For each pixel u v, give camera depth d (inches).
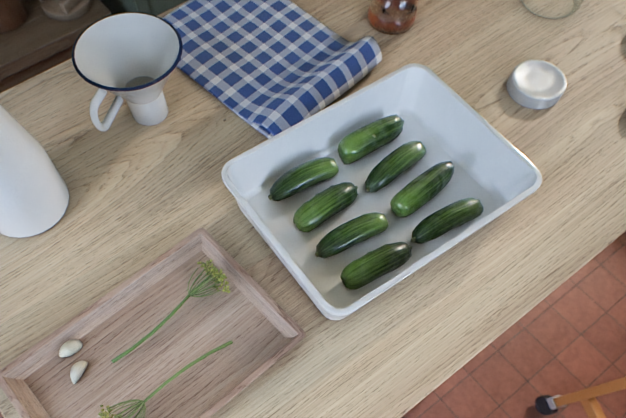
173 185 18.13
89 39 17.09
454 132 18.04
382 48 20.83
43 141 18.83
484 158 17.50
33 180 15.29
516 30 21.28
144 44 17.89
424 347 15.85
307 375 15.47
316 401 15.16
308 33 20.67
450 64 20.51
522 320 49.96
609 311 50.40
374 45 19.44
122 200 17.87
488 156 17.30
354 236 16.19
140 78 18.67
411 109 19.21
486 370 47.95
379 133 17.65
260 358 15.31
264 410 15.04
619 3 21.96
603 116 19.52
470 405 46.64
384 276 16.66
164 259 16.11
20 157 14.60
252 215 15.32
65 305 16.29
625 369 48.08
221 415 14.97
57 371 15.11
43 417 14.49
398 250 15.96
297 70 19.95
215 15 21.11
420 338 15.96
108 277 16.69
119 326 15.69
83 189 18.03
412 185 16.67
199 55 20.26
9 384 14.55
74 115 19.33
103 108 19.47
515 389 47.26
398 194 16.65
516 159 16.39
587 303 50.72
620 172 18.50
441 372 15.54
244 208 15.50
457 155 18.44
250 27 20.90
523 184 16.62
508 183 17.18
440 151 18.67
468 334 16.03
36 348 14.88
